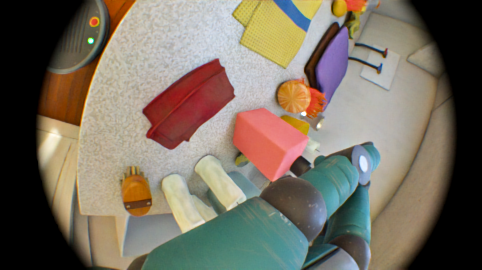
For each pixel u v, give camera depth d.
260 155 0.243
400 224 0.191
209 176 0.255
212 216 0.265
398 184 0.320
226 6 0.138
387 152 0.378
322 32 0.295
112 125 0.127
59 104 0.382
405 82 0.359
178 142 0.201
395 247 0.151
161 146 0.197
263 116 0.273
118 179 0.163
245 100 0.265
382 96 0.426
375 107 0.440
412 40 0.324
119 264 0.291
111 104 0.116
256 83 0.258
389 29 0.409
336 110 0.543
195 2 0.113
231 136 0.297
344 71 0.447
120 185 0.158
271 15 0.182
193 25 0.131
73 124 0.504
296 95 0.281
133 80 0.123
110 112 0.119
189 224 0.176
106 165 0.140
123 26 0.082
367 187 0.052
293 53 0.257
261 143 0.233
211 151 0.282
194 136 0.232
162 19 0.105
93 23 0.270
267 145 0.223
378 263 0.161
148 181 0.199
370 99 0.458
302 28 0.230
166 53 0.132
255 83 0.256
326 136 0.545
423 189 0.177
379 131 0.415
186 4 0.109
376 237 0.251
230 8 0.142
